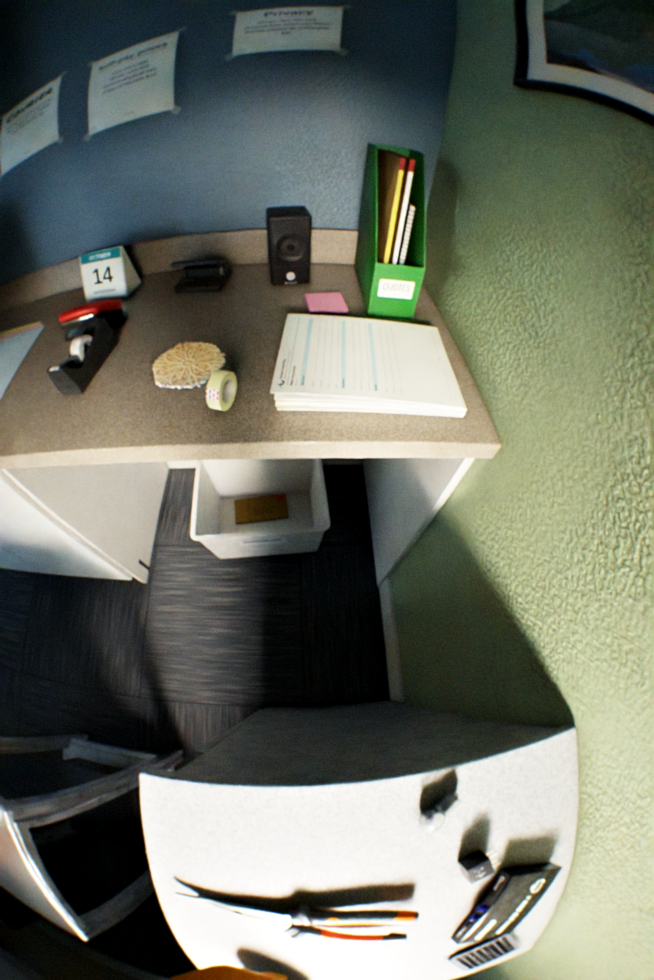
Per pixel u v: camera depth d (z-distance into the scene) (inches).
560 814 8.06
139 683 39.17
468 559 22.67
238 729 21.69
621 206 6.75
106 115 12.77
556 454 13.62
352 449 17.93
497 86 9.16
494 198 14.86
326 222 26.40
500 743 11.64
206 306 24.18
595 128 5.29
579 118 5.68
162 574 47.95
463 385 20.59
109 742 33.91
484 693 18.87
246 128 17.91
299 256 24.11
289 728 22.67
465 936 3.86
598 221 8.29
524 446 16.12
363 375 18.93
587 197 8.26
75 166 16.40
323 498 44.55
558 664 12.55
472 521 22.19
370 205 20.51
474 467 21.82
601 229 8.31
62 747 26.96
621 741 7.65
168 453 17.17
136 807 23.61
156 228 24.68
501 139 11.92
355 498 57.13
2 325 24.50
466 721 18.39
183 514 53.54
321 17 6.96
